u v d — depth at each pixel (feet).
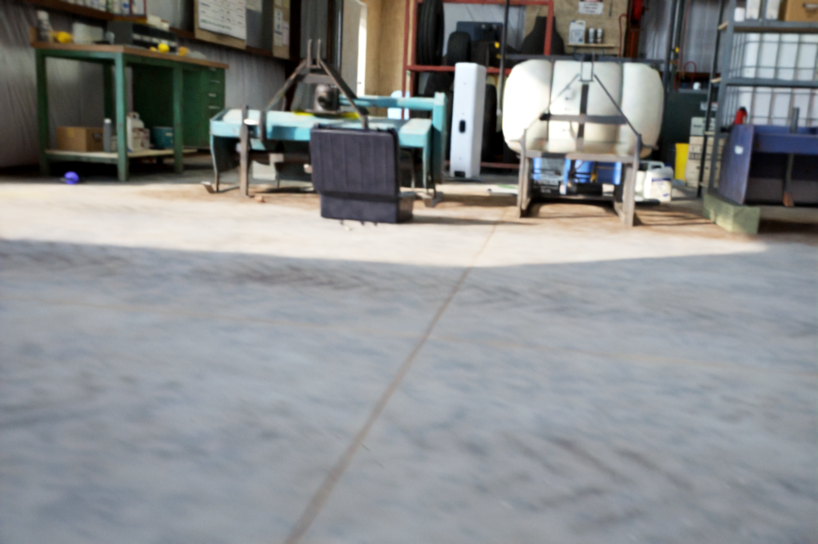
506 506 3.951
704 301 8.818
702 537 3.758
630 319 7.842
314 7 36.466
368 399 5.315
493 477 4.259
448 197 18.603
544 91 15.714
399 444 4.620
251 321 7.093
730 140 16.297
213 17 27.210
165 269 9.107
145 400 5.114
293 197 17.020
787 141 14.509
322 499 3.940
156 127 21.962
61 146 18.885
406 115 50.274
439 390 5.555
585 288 9.193
